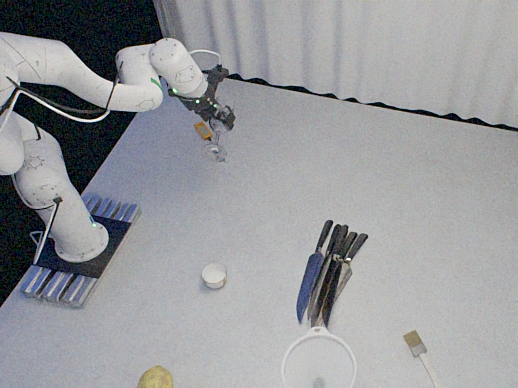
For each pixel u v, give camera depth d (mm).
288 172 1753
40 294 1452
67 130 3105
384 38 1760
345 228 1576
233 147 1808
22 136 1293
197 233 1600
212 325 1432
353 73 1892
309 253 1574
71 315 1438
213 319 1442
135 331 1416
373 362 1388
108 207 1603
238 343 1405
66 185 1297
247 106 1926
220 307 1463
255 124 1875
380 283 1524
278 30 1817
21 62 1055
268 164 1770
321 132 1865
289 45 1867
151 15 3762
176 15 1860
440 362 1396
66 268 1465
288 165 1771
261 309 1464
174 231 1602
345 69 1866
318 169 1765
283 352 1395
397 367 1383
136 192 1681
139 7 3807
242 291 1493
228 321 1440
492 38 1676
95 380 1341
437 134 1880
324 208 1672
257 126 1870
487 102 1866
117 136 3095
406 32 1718
